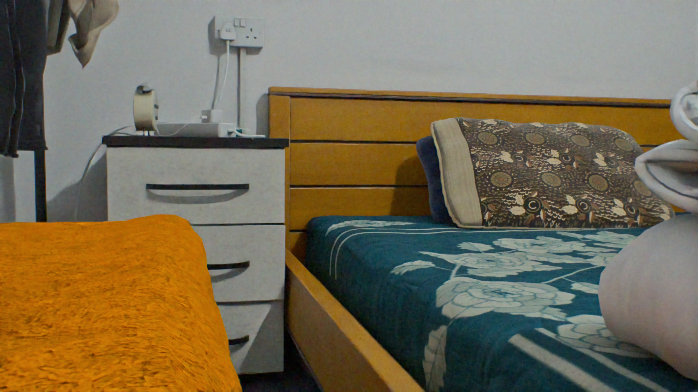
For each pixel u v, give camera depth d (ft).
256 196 5.318
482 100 6.991
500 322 2.769
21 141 4.056
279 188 5.357
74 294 1.328
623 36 7.592
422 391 2.773
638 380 2.025
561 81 7.455
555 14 7.366
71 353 0.876
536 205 5.603
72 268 1.609
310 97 6.623
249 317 5.389
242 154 5.262
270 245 5.339
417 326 3.368
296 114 6.571
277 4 6.631
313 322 4.439
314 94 6.559
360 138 6.748
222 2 6.503
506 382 2.461
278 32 6.658
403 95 6.786
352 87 6.887
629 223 5.728
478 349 2.735
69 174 6.304
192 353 0.960
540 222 5.598
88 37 4.710
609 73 7.590
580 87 7.518
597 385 2.066
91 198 6.370
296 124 6.579
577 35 7.453
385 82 6.968
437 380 3.121
